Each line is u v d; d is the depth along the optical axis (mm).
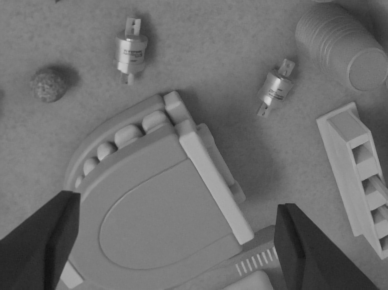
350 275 126
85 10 582
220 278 772
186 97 653
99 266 591
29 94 597
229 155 701
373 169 699
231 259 731
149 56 621
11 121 602
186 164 576
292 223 159
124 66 587
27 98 598
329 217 790
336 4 664
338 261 132
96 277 595
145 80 630
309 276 135
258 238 748
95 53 602
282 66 657
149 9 601
